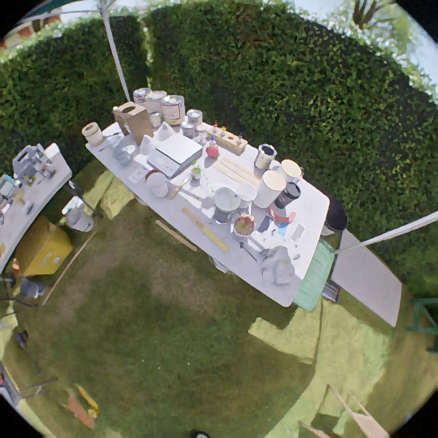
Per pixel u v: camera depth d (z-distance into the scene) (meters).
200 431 0.574
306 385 0.815
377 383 0.652
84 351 0.765
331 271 1.345
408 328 0.901
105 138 0.899
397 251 1.153
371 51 0.329
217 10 0.576
